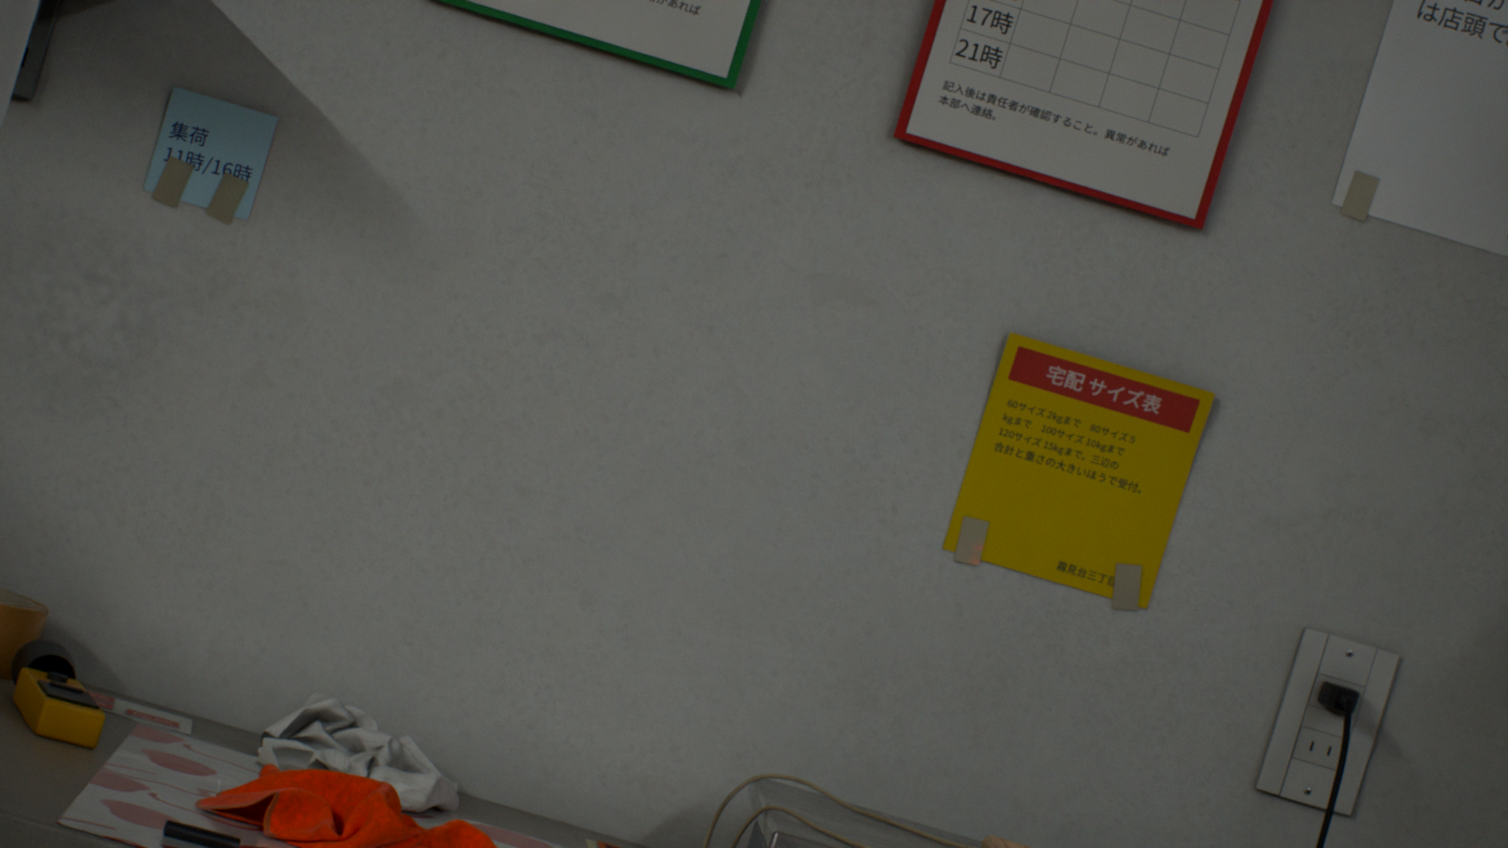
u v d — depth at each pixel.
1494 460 3.119
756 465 3.095
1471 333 3.115
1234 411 3.109
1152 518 3.108
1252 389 3.109
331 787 2.675
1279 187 3.105
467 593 3.088
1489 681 3.125
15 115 3.060
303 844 2.617
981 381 3.100
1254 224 3.105
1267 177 3.104
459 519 3.086
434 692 3.090
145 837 2.491
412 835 2.633
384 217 3.075
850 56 3.087
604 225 3.083
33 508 3.072
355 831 2.619
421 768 2.982
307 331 3.076
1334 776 3.116
